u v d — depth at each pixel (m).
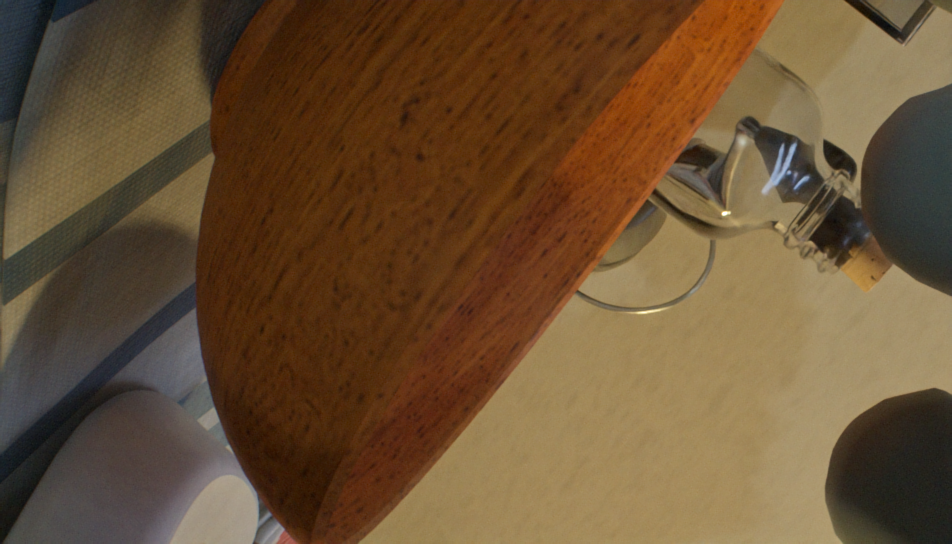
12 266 0.129
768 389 0.528
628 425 0.547
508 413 0.557
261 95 0.132
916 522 0.133
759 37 0.212
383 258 0.118
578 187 0.230
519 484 0.570
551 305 0.231
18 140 0.113
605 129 0.227
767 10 0.204
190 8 0.135
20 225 0.126
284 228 0.122
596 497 0.564
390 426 0.203
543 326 0.231
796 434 0.533
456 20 0.122
